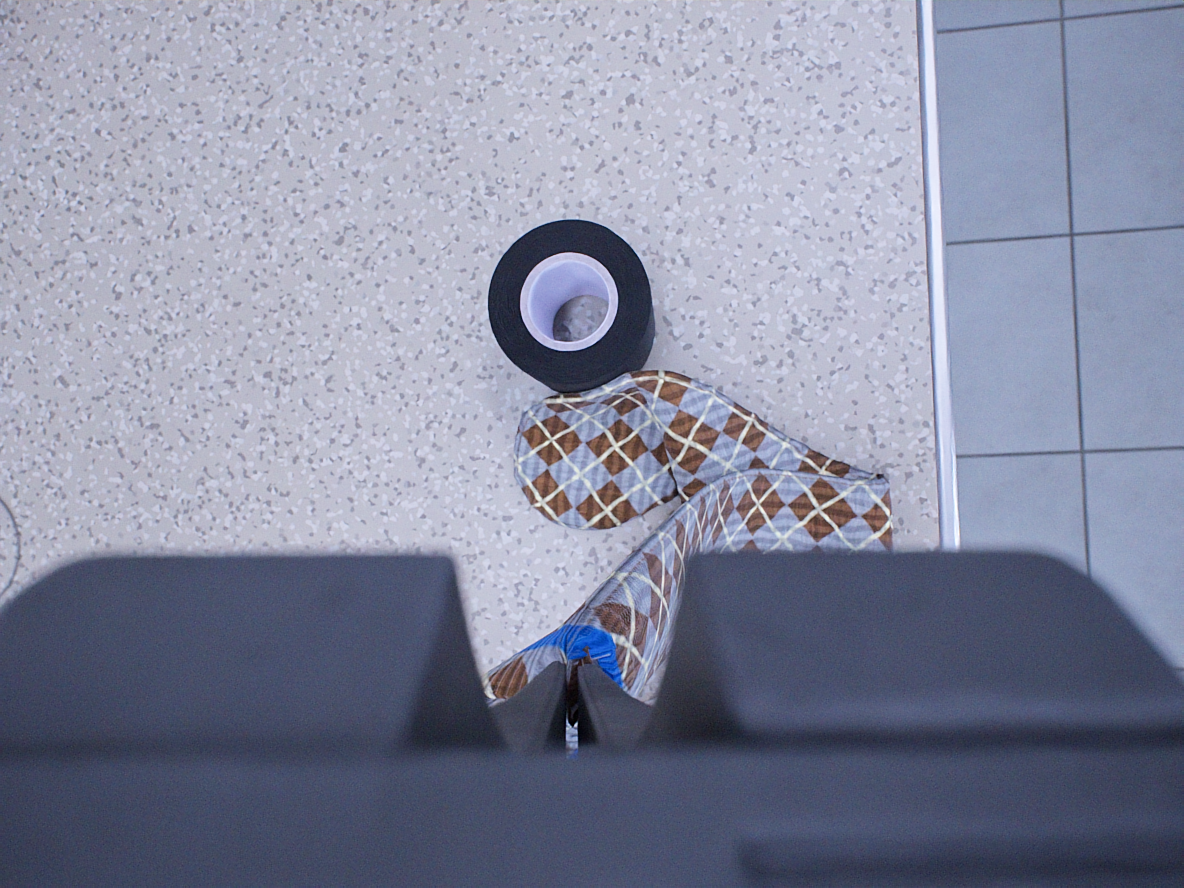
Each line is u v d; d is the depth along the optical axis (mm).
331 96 312
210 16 318
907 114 286
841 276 288
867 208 287
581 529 297
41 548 324
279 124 314
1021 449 1036
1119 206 1026
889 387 285
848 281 288
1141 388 1020
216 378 316
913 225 285
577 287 286
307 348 312
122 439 321
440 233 306
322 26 313
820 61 290
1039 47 1040
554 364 249
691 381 260
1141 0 1026
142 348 320
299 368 312
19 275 327
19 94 328
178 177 319
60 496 324
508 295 252
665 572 182
